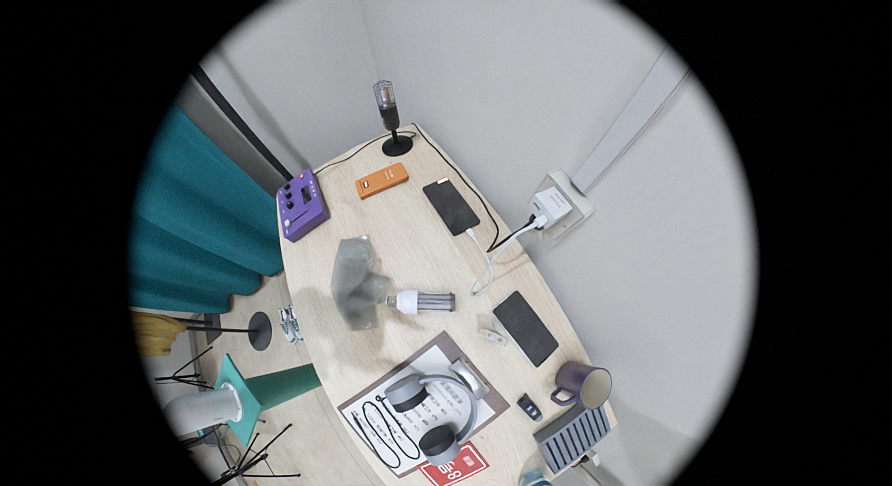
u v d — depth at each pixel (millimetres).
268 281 1146
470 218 411
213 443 366
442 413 299
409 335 349
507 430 286
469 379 311
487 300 367
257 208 736
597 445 431
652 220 139
